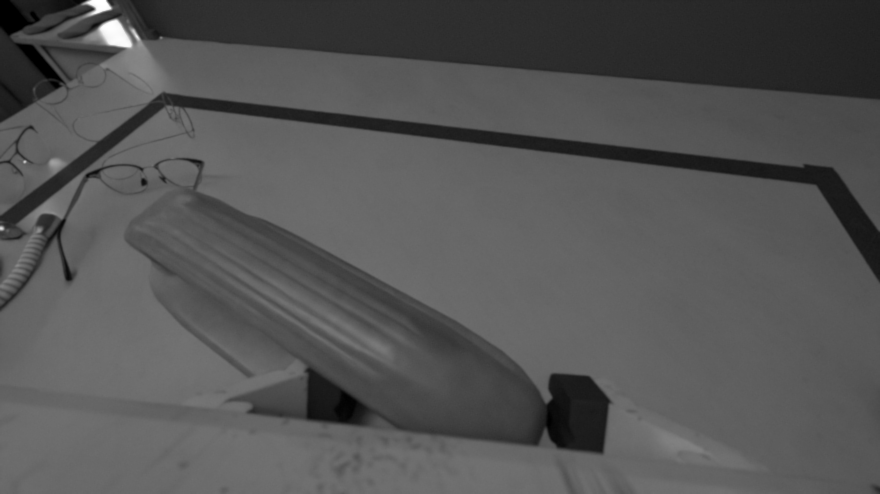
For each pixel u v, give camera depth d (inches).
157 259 3.76
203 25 28.92
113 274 15.19
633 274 14.51
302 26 27.02
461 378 2.86
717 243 15.37
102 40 36.15
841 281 14.05
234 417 2.04
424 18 24.53
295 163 19.53
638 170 18.44
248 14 27.30
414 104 22.96
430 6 23.86
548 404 3.86
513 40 24.27
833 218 16.08
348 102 23.33
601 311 13.52
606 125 20.98
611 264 14.84
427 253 15.45
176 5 28.13
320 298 3.17
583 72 24.80
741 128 20.45
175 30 29.89
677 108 21.89
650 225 16.10
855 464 10.29
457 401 2.80
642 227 16.04
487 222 16.47
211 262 3.50
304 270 3.36
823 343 12.52
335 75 25.66
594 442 3.18
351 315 3.07
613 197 17.27
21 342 13.35
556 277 14.51
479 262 15.08
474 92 23.69
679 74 23.48
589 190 17.61
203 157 20.08
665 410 11.31
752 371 11.99
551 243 15.61
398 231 16.27
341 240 16.03
